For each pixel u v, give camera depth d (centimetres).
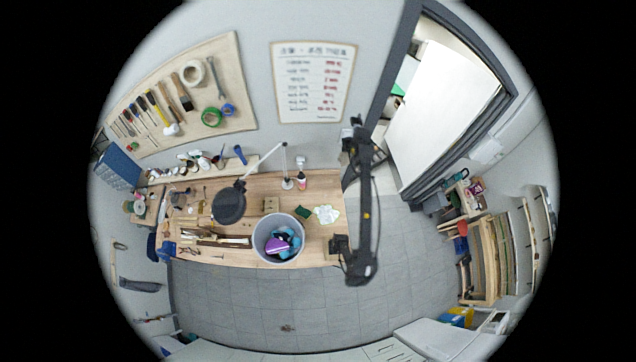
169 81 27.0
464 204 142.4
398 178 212.6
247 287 141.3
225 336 100.7
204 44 22.1
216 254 82.4
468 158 108.9
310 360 87.9
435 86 105.2
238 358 70.0
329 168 113.5
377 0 17.0
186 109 41.2
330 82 51.0
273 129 72.5
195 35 17.4
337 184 115.4
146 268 76.8
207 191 102.0
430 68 100.5
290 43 33.5
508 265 73.7
